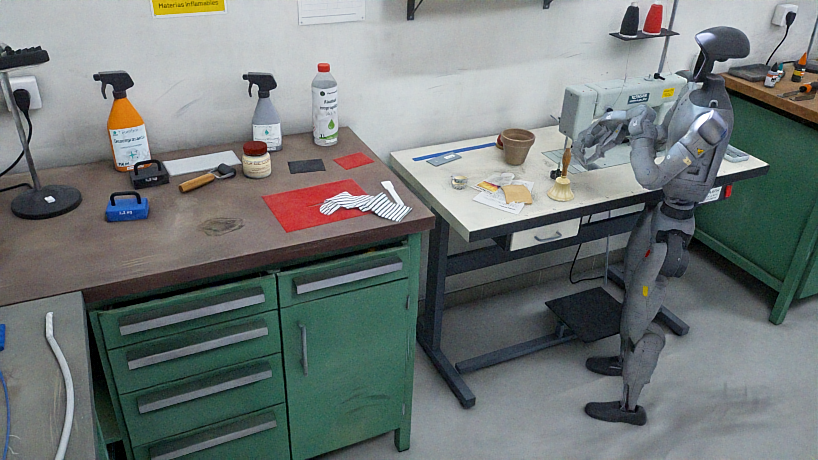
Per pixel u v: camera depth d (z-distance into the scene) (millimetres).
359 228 1640
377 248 1859
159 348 1544
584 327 2536
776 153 2699
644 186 1805
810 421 2358
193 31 1862
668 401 2416
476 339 2671
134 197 1733
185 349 1552
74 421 1091
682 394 2449
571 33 2417
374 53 2127
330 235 1607
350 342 1814
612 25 2479
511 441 2234
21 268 1449
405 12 2104
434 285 2383
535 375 2507
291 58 2019
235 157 1949
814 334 2773
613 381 2494
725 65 2840
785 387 2499
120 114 1779
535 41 2367
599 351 2635
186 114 1967
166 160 1925
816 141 2537
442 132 2387
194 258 1504
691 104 1839
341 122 2196
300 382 1807
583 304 2659
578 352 2626
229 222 1642
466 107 2379
